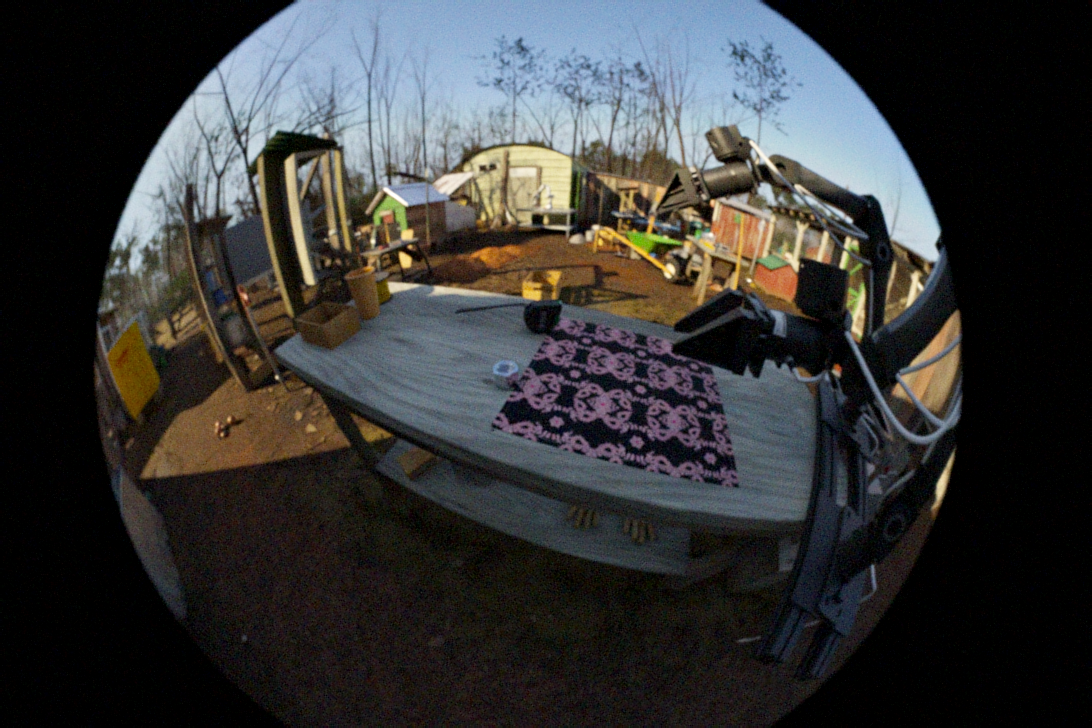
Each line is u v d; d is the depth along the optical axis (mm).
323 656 359
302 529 817
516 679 473
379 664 430
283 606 466
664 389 451
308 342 568
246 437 1153
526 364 506
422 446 477
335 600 603
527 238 5988
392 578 756
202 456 880
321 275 998
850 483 204
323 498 983
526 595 763
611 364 510
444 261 4249
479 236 6372
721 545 832
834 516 154
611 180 8409
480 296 776
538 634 632
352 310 574
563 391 446
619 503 303
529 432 375
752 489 272
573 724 285
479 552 899
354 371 477
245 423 1246
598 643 586
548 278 2956
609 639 594
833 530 140
